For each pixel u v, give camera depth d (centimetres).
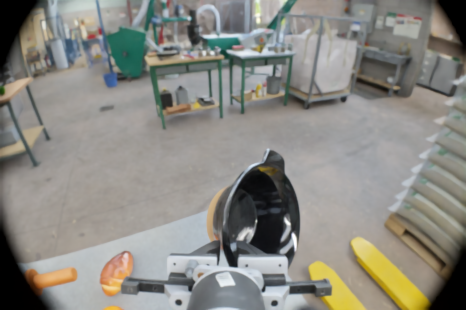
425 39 362.7
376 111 357.9
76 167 219.4
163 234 61.3
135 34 444.9
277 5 822.3
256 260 18.1
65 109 356.3
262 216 35.0
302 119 323.8
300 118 326.7
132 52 463.8
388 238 151.4
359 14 459.1
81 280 48.1
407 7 371.9
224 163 229.3
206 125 303.8
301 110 352.8
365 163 231.5
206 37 545.9
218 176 211.4
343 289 114.8
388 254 140.3
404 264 132.7
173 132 285.6
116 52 457.6
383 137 281.4
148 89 439.5
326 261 138.6
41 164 221.8
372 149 255.7
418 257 135.8
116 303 44.6
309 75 333.3
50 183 196.5
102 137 273.3
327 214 172.7
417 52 383.9
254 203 35.6
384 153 248.5
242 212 33.6
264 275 17.8
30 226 151.8
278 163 31.2
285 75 386.3
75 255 53.7
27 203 172.1
